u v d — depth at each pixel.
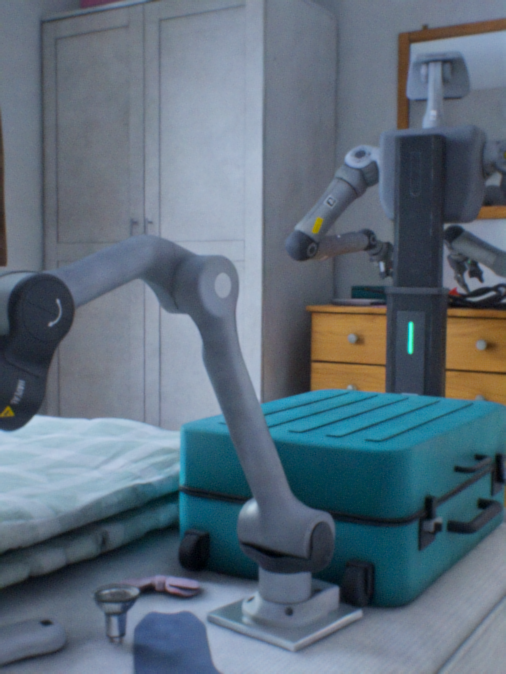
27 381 0.748
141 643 1.030
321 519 1.068
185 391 3.286
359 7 3.473
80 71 3.463
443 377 2.488
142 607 1.152
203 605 1.160
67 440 1.674
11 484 1.351
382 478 1.138
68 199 3.533
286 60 3.166
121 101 3.365
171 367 3.314
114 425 1.832
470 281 3.304
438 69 2.570
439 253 2.452
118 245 0.853
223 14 3.107
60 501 1.276
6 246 3.261
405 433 1.257
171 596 1.191
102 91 3.411
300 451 1.197
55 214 3.567
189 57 3.192
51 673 0.967
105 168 3.425
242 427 1.005
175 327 3.293
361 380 3.067
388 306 2.499
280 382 3.229
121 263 0.840
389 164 2.582
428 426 1.316
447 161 2.507
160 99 3.270
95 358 3.507
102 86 3.409
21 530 1.151
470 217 2.564
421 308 2.444
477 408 1.495
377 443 1.182
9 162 3.458
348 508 1.164
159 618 1.101
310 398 1.601
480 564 1.348
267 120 3.070
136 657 0.994
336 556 1.177
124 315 3.417
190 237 3.235
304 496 1.198
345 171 2.677
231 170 3.126
